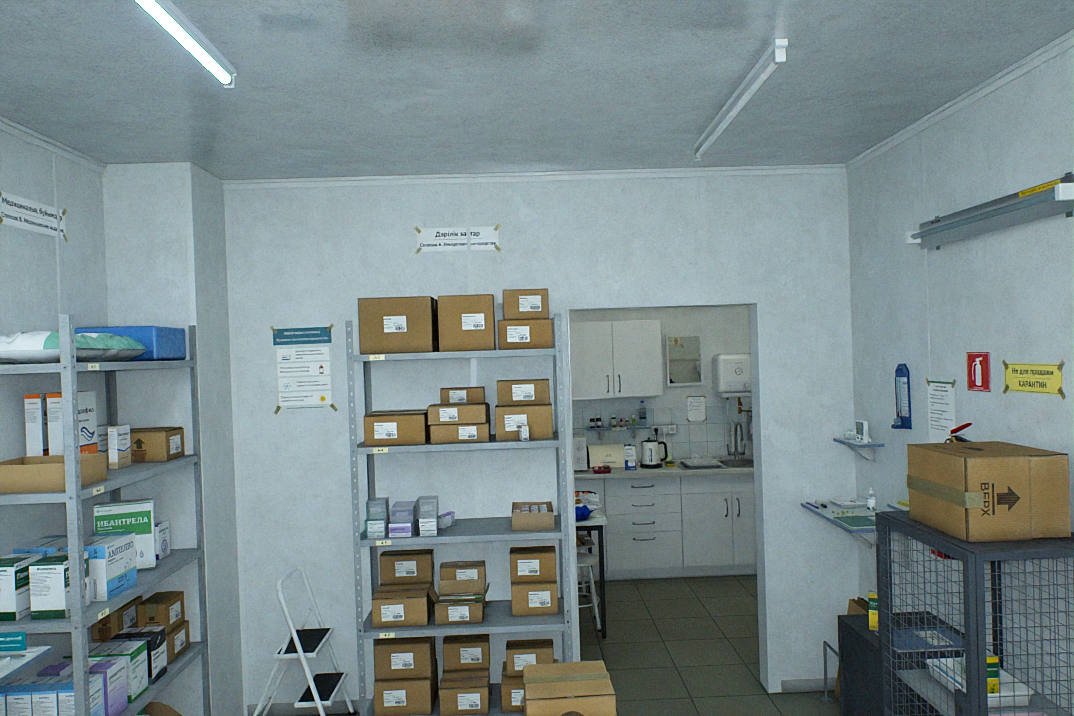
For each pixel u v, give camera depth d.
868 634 3.121
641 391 6.375
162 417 3.581
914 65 2.635
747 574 6.209
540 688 2.452
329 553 4.009
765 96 2.910
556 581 3.806
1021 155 2.660
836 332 4.074
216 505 3.741
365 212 3.995
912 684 2.731
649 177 4.024
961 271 3.044
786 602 4.082
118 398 3.574
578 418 6.663
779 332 4.065
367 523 3.650
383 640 3.776
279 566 4.002
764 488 4.072
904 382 3.511
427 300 3.658
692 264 4.047
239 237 3.977
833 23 2.266
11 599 2.620
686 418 6.691
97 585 2.806
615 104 2.946
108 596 2.815
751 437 6.616
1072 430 2.457
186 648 3.477
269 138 3.242
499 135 3.311
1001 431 2.823
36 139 3.063
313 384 3.996
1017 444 2.734
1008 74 2.696
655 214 4.039
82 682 2.577
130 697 2.943
